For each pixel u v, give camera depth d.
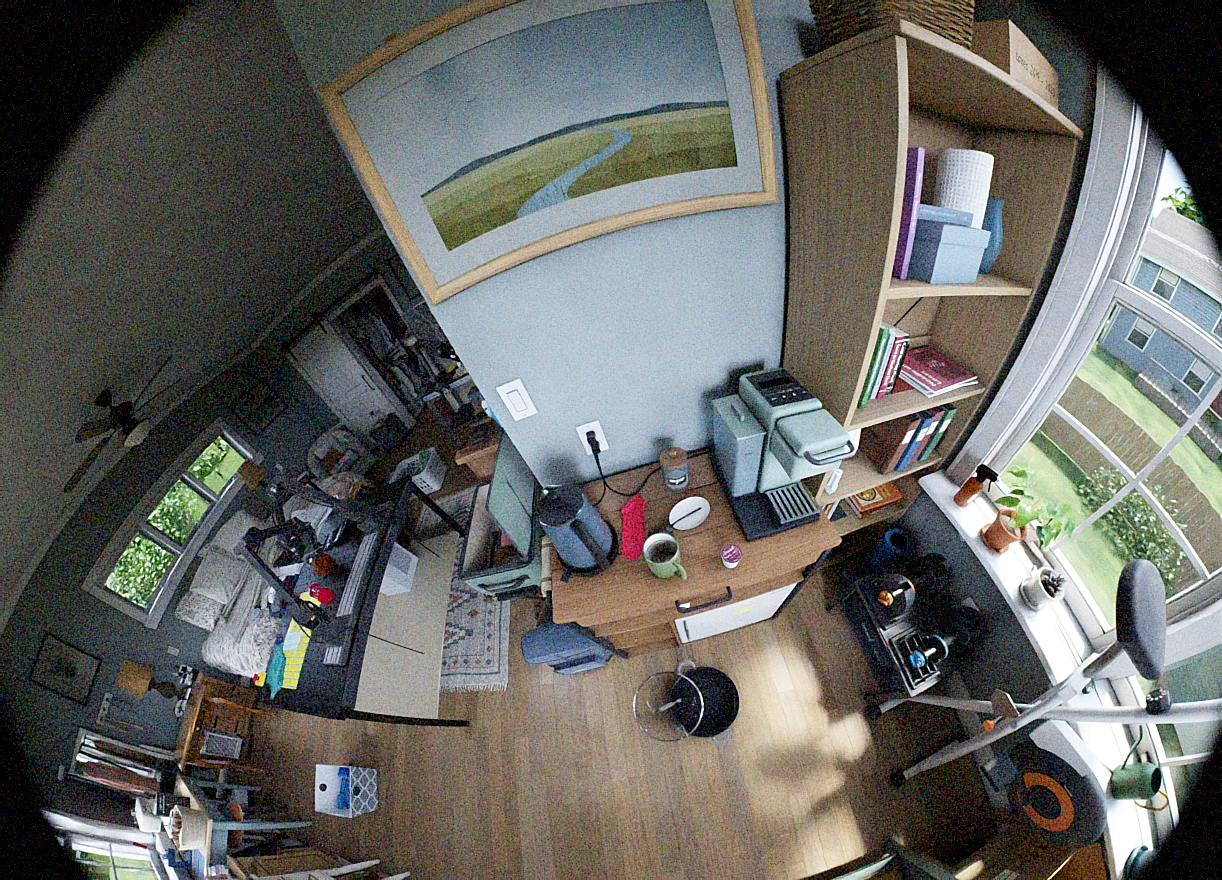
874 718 0.800
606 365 0.701
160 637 0.953
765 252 0.510
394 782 1.068
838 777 0.737
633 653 1.281
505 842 0.840
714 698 1.119
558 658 1.092
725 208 0.425
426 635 1.448
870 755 0.740
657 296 0.583
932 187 0.308
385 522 1.257
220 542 1.669
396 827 0.885
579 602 0.716
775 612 1.141
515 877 0.718
